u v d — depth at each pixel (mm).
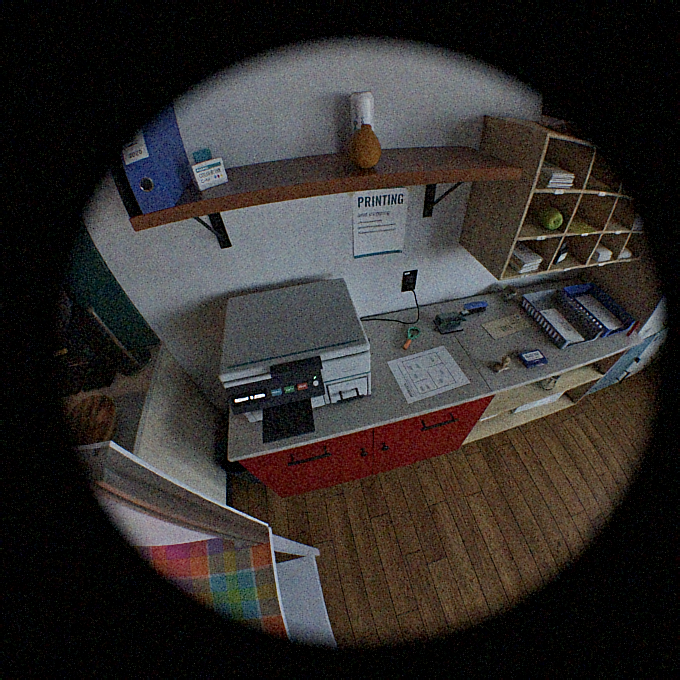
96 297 895
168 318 1082
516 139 724
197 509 379
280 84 639
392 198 970
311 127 744
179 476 1043
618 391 1880
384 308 1368
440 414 1100
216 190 607
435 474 1577
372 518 1427
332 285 1044
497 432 1628
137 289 951
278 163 751
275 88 644
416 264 1219
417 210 1029
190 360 1284
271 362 793
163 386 1093
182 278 977
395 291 1304
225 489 1440
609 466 1506
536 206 976
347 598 1168
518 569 1199
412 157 746
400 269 1217
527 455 1617
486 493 1484
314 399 959
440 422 1171
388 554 1303
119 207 733
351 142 613
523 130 686
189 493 358
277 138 742
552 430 1718
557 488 1463
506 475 1545
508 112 816
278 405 920
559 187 761
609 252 1062
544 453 1616
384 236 1074
